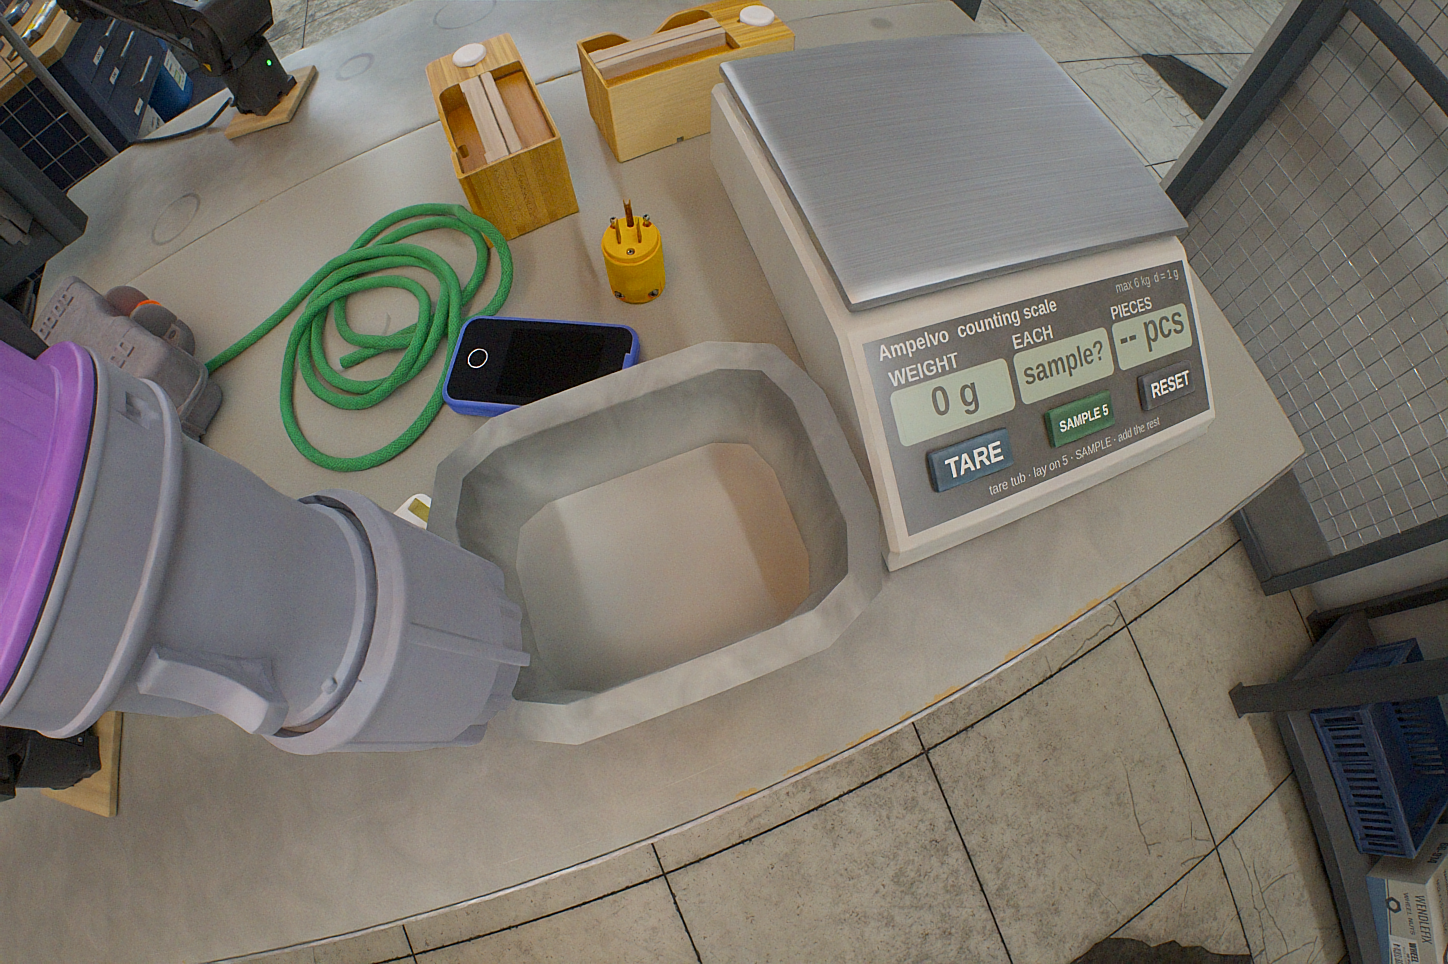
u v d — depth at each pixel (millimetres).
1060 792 1118
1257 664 1189
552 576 327
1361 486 1035
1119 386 314
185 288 411
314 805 284
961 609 324
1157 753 1134
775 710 307
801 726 304
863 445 301
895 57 345
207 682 71
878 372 291
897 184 303
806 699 309
